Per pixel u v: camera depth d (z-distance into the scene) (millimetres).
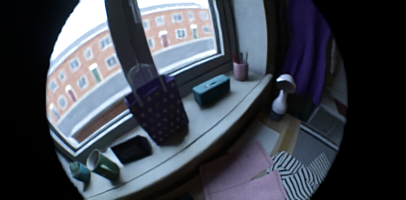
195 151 263
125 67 274
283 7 335
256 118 521
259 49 459
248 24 416
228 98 419
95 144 253
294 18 276
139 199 254
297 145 295
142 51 299
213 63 530
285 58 508
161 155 264
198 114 380
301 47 339
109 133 297
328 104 364
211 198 248
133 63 287
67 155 127
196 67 474
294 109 985
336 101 314
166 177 211
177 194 278
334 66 207
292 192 135
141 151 254
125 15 196
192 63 478
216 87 393
